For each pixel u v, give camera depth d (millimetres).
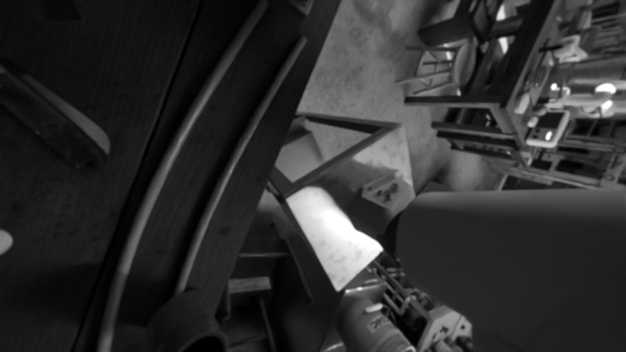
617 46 2775
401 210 445
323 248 487
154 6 176
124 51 173
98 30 163
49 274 185
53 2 147
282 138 274
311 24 254
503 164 2709
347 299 902
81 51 161
